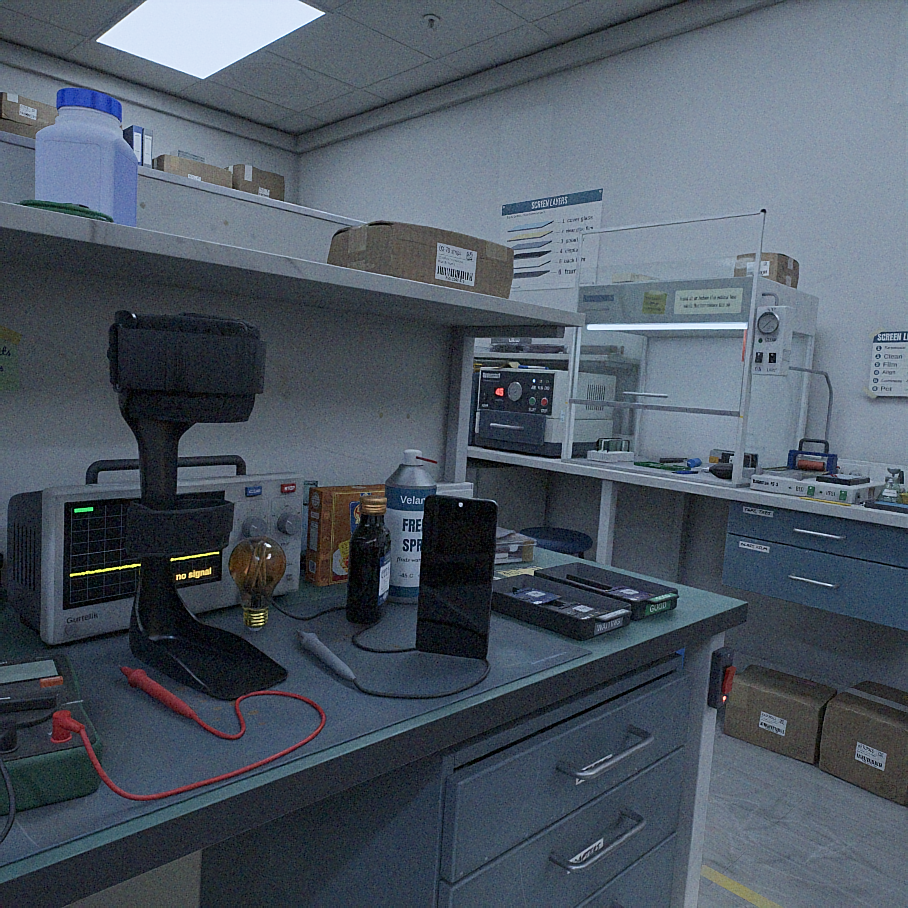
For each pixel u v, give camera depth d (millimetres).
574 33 3231
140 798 464
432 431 1404
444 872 702
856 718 2042
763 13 2713
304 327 1182
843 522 2003
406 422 1356
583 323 1229
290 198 4911
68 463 957
